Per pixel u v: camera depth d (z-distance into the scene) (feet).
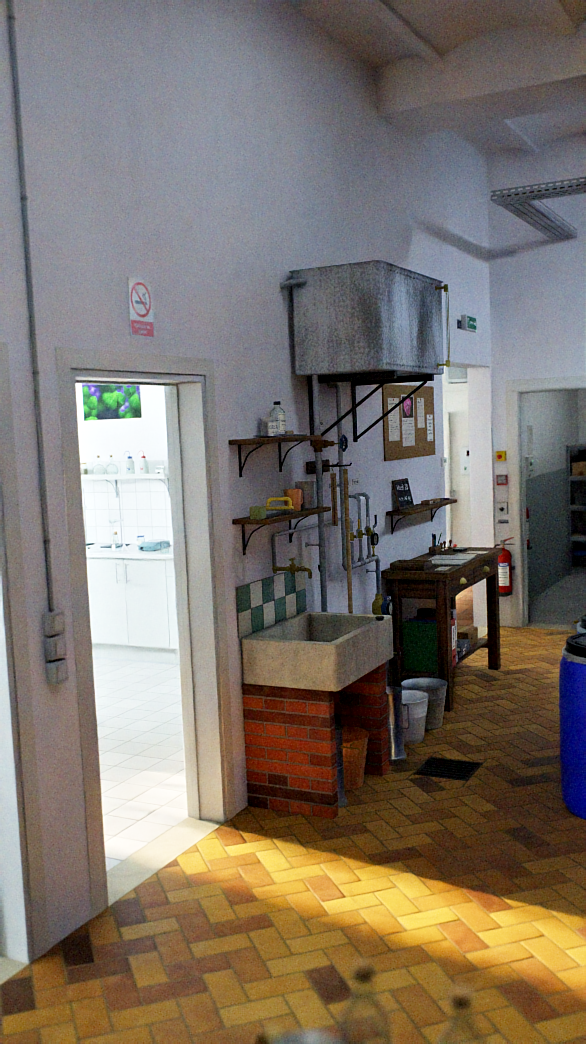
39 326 11.727
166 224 14.049
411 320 17.853
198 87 14.769
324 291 16.955
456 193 25.735
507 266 28.174
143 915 12.670
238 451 15.850
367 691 17.238
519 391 28.392
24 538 11.521
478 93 19.963
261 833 15.069
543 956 11.299
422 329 18.370
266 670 15.707
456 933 11.889
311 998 10.667
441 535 24.830
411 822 15.246
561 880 13.126
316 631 17.787
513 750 18.338
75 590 12.304
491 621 24.182
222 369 15.425
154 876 13.770
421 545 23.530
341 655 15.303
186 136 14.490
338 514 19.312
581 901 12.539
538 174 27.528
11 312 11.311
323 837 14.837
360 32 19.078
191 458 15.101
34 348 11.564
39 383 11.732
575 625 17.207
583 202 27.071
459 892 12.914
